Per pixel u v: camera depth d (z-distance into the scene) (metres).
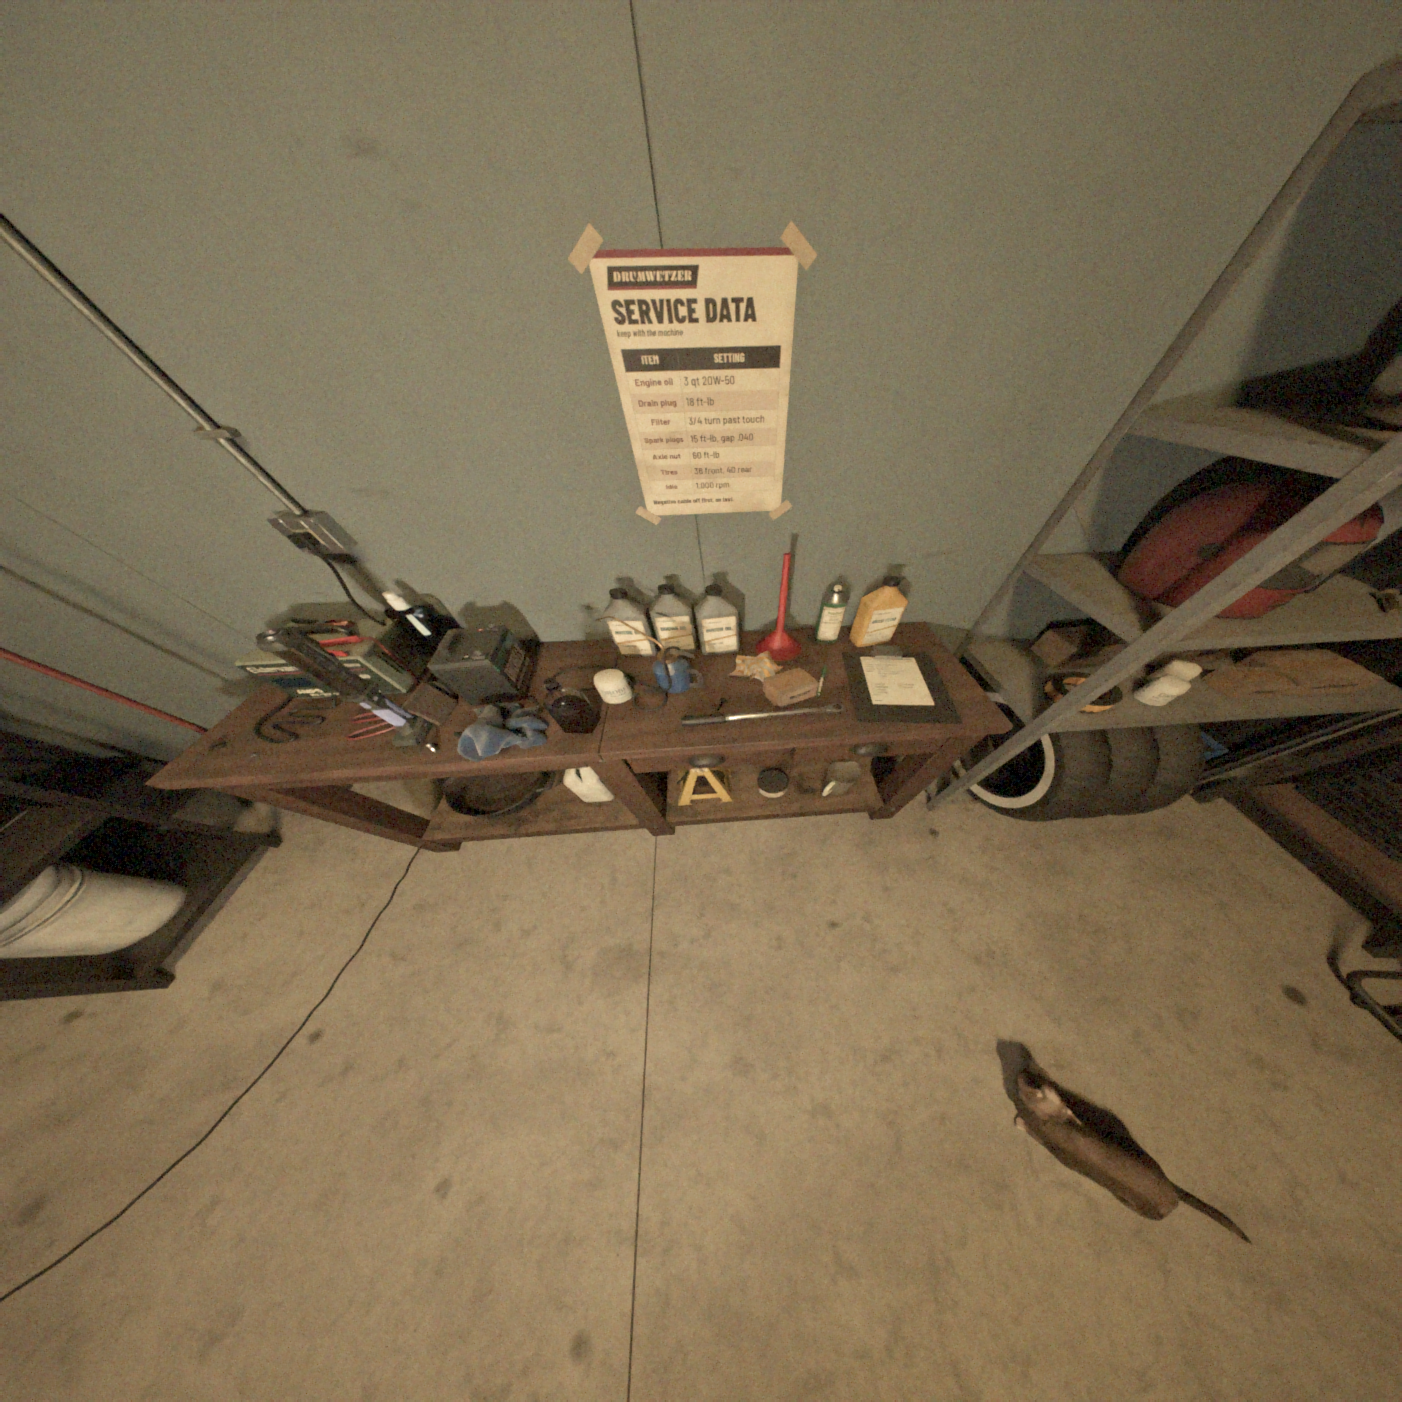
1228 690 1.056
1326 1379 0.731
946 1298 0.799
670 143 0.446
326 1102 1.022
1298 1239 0.843
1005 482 0.822
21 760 1.360
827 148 0.457
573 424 0.674
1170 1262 0.825
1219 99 0.448
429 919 1.341
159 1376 0.753
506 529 0.829
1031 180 0.488
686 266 0.527
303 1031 1.128
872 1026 1.114
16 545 0.780
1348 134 0.472
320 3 0.368
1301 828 1.335
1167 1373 0.738
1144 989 1.165
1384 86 0.429
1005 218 0.513
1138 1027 1.102
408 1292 0.815
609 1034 1.111
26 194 0.443
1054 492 0.850
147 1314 0.802
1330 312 0.621
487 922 1.331
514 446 0.696
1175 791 1.097
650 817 1.323
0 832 1.071
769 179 0.472
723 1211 0.884
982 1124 0.973
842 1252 0.841
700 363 0.616
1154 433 0.678
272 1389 0.742
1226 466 0.828
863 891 1.383
